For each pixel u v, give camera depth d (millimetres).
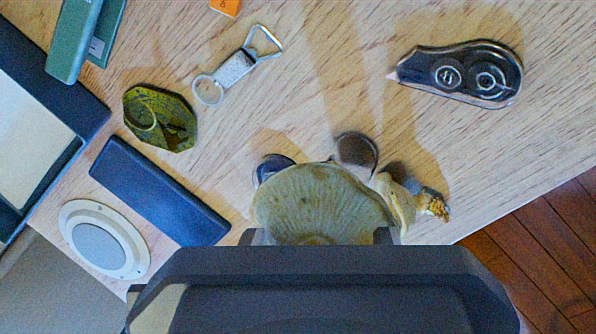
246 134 632
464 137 533
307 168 289
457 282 203
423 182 584
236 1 519
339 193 286
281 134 614
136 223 796
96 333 1548
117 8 576
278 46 545
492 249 1547
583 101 463
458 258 213
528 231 1466
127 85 648
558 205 1380
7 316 1581
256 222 309
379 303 197
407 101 533
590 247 1415
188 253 231
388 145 572
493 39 462
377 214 288
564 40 437
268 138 624
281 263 219
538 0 426
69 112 654
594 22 418
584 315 1555
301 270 213
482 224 587
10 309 1593
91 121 664
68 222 832
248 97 599
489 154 534
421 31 484
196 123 648
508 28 451
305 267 215
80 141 728
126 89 653
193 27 568
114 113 683
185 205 723
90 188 786
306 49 539
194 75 606
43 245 1706
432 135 546
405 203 564
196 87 616
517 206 557
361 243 288
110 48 615
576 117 475
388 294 201
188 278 216
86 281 1635
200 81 609
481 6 448
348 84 546
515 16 442
